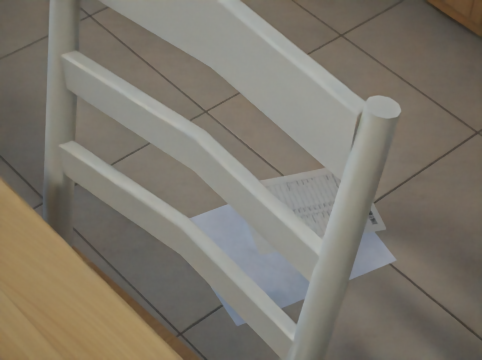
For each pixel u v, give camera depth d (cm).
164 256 170.7
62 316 71.1
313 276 83.8
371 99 73.0
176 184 180.8
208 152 88.8
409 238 175.7
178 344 105.5
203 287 167.1
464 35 210.1
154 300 165.0
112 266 168.8
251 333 161.9
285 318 90.4
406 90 198.9
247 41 79.5
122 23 207.3
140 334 70.5
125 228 174.0
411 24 211.5
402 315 165.5
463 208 180.6
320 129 77.1
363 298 167.3
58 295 72.2
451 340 162.9
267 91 80.4
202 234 95.8
